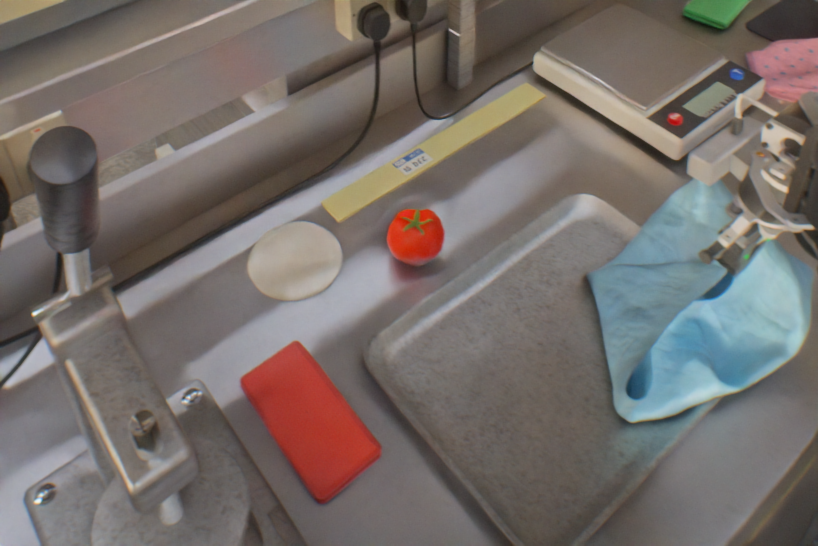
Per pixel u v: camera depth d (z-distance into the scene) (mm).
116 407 566
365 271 940
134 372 589
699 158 742
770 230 728
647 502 720
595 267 934
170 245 980
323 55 1024
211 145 984
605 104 1130
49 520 700
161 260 953
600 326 869
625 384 730
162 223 985
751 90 1131
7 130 502
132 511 591
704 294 861
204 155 982
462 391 811
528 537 694
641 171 1063
